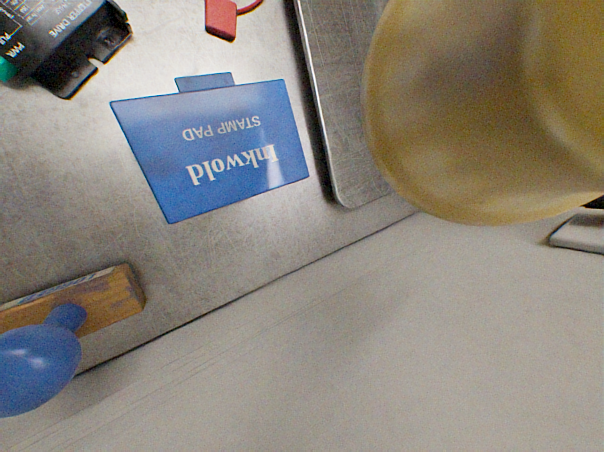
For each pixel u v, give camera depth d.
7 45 0.104
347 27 0.186
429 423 0.090
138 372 0.150
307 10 0.169
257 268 0.201
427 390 0.101
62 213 0.136
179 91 0.144
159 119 0.140
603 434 0.077
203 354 0.152
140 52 0.142
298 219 0.213
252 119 0.166
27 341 0.088
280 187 0.199
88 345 0.152
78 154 0.136
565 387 0.091
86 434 0.118
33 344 0.089
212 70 0.161
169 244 0.166
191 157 0.151
